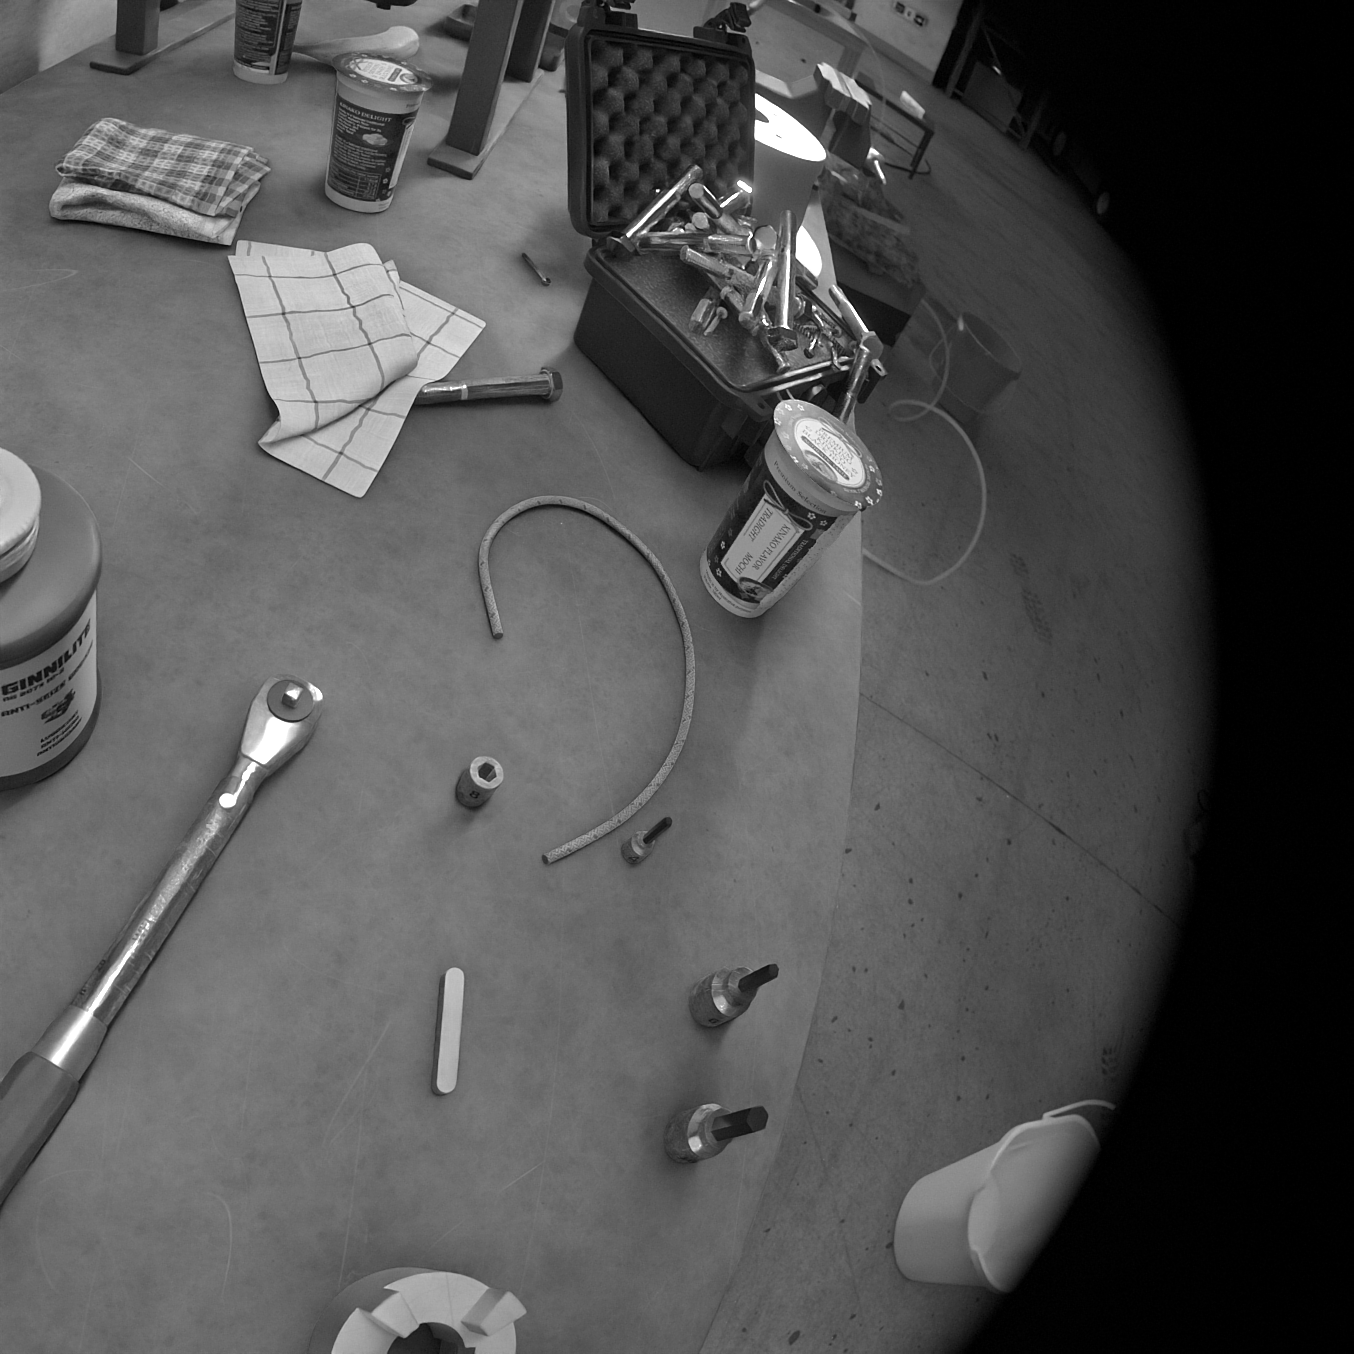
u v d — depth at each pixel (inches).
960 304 96.73
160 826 14.88
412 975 13.69
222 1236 11.53
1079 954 44.91
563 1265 11.13
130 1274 11.18
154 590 17.26
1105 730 56.61
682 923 14.13
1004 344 72.62
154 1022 13.22
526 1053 13.01
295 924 14.10
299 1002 13.44
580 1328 10.52
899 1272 34.55
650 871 14.65
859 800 52.48
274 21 27.20
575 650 17.01
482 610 17.39
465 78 24.99
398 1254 11.36
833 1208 37.78
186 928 14.01
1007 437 79.18
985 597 63.94
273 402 20.07
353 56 22.04
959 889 48.64
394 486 18.94
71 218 23.42
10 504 11.76
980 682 58.58
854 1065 42.60
